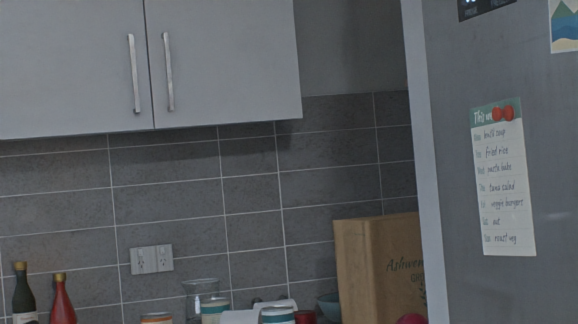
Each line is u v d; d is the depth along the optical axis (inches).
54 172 111.59
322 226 119.84
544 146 53.14
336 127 120.67
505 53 56.15
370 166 121.70
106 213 112.99
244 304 117.02
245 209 117.36
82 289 112.05
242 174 117.38
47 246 111.15
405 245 98.84
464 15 60.16
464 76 60.91
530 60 53.76
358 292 100.24
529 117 54.31
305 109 119.68
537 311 55.14
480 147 59.65
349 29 121.84
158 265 114.05
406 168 122.97
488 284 60.16
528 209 55.09
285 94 106.24
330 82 120.99
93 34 100.97
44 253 111.04
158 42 102.73
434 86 64.87
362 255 98.84
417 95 82.76
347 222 101.05
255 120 105.27
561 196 52.00
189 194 115.63
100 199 112.86
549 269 53.64
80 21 100.65
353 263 100.75
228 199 116.85
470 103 60.47
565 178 51.52
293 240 118.81
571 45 49.99
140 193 114.10
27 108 99.01
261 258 117.71
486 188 59.36
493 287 59.61
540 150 53.54
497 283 59.12
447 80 63.07
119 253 113.27
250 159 117.69
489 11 57.37
